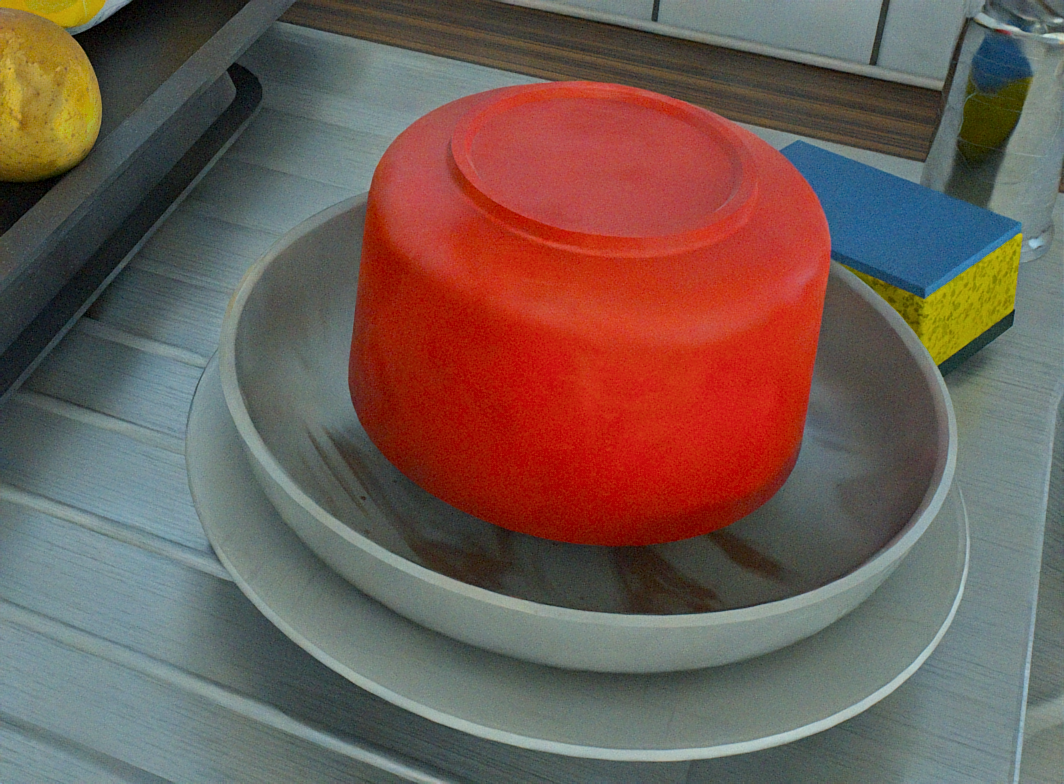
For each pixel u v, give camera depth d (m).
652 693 0.459
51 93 0.632
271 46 0.837
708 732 0.445
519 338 0.450
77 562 0.555
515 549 0.509
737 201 0.467
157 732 0.497
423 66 0.817
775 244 0.462
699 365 0.446
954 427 0.494
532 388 0.455
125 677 0.514
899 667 0.462
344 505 0.520
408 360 0.481
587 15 0.861
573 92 0.521
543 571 0.501
